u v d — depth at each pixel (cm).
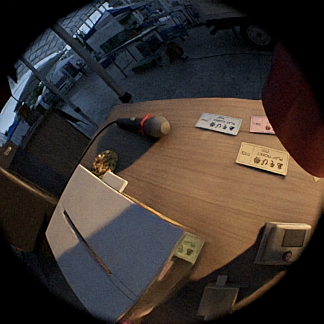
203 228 20.7
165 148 32.7
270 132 21.7
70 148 137.4
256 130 23.5
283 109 5.2
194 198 24.0
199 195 23.9
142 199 29.1
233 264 15.4
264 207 17.3
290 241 9.2
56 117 120.0
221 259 16.8
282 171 17.8
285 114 5.2
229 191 21.6
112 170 37.3
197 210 22.7
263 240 14.7
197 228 21.2
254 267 13.5
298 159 5.4
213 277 15.7
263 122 23.4
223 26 148.3
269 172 19.2
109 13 436.1
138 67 268.8
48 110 109.9
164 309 15.2
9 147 22.9
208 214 21.5
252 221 17.4
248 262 14.4
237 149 24.1
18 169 19.5
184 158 29.0
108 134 48.7
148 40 292.7
